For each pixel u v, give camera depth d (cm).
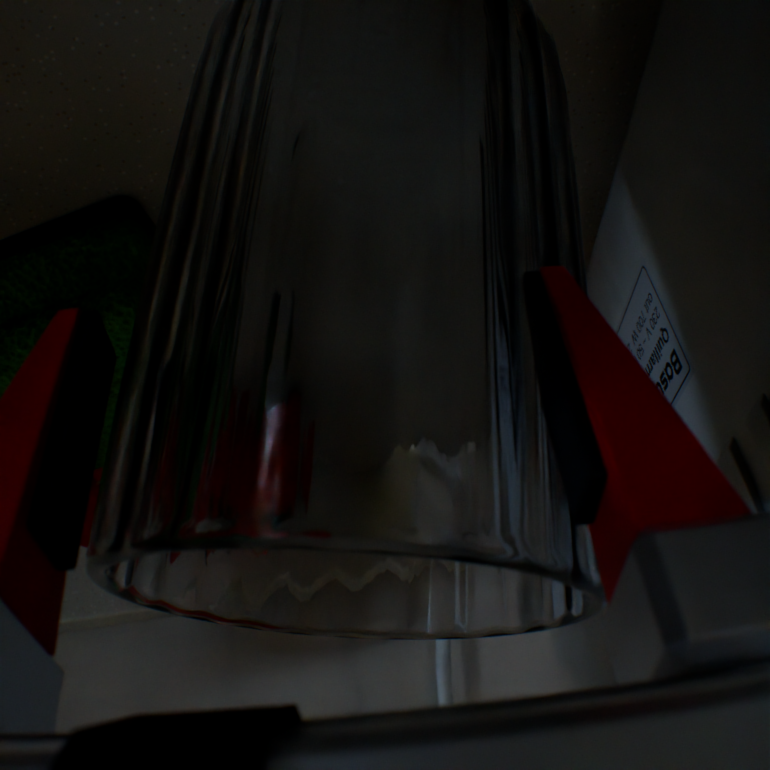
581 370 7.7
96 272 20.1
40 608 7.0
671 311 19.1
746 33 13.8
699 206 16.8
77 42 16.7
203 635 35.5
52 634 7.2
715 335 17.1
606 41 19.2
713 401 17.6
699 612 5.6
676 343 19.0
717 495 6.6
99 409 8.6
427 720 5.4
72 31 16.4
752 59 13.8
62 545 7.2
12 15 15.8
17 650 6.2
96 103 18.1
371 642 35.4
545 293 8.7
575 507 7.5
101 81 17.7
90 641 35.3
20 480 7.0
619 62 19.8
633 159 19.7
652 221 19.3
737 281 15.8
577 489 7.4
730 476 16.9
